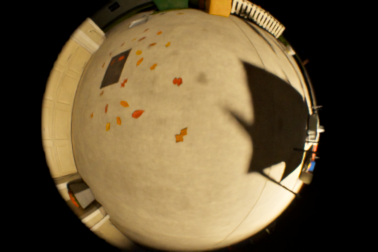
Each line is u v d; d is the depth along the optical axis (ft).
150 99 1.693
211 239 1.123
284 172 1.148
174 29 1.831
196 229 1.327
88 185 1.884
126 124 1.718
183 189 1.509
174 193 1.518
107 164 1.733
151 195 1.560
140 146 1.652
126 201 1.612
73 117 2.239
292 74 1.225
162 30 1.879
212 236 1.171
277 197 1.002
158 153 1.607
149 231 1.435
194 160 1.534
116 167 1.693
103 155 1.763
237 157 1.450
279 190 1.060
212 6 1.200
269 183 1.235
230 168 1.449
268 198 1.131
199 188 1.479
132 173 1.637
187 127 1.586
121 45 2.041
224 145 1.498
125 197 1.622
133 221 1.534
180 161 1.557
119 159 1.692
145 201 1.561
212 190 1.446
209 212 1.384
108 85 1.877
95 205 1.390
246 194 1.322
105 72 1.962
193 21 1.815
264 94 1.451
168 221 1.450
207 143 1.533
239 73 1.546
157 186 1.563
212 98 1.575
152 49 1.814
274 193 1.105
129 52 1.895
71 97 2.037
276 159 1.286
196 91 1.613
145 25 2.063
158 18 2.055
